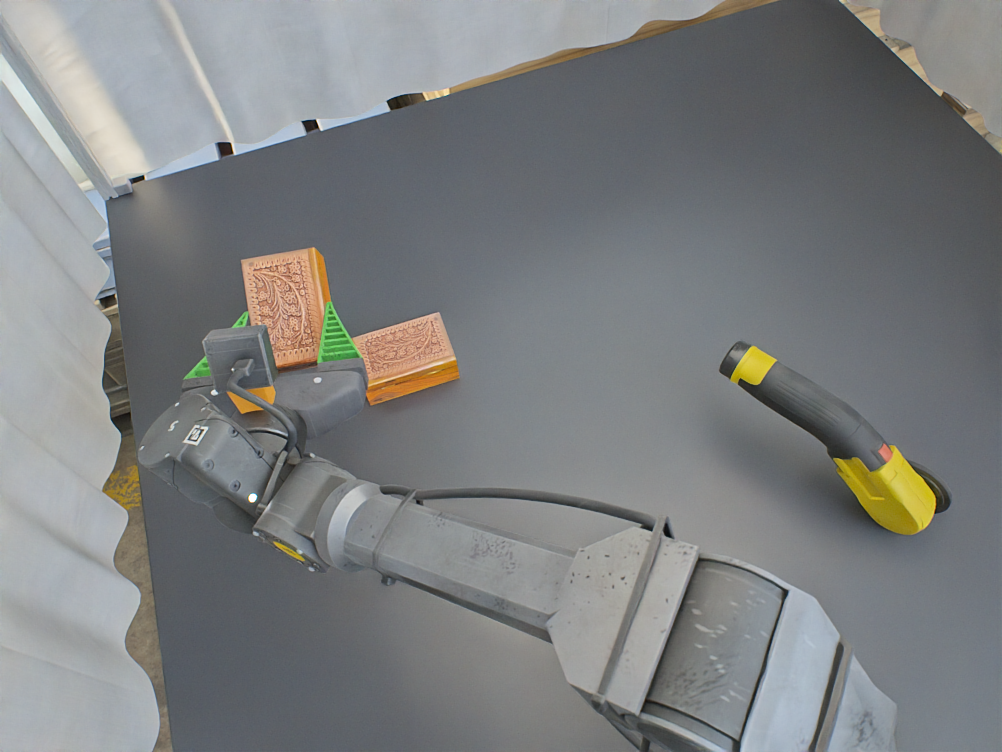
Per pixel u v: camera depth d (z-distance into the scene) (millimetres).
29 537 605
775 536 770
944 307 905
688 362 882
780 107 1100
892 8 1146
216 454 480
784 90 1118
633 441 832
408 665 721
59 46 915
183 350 923
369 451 841
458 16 1070
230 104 1050
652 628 340
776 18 1208
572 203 1020
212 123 1086
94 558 730
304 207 1039
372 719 697
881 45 1161
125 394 1583
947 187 1005
